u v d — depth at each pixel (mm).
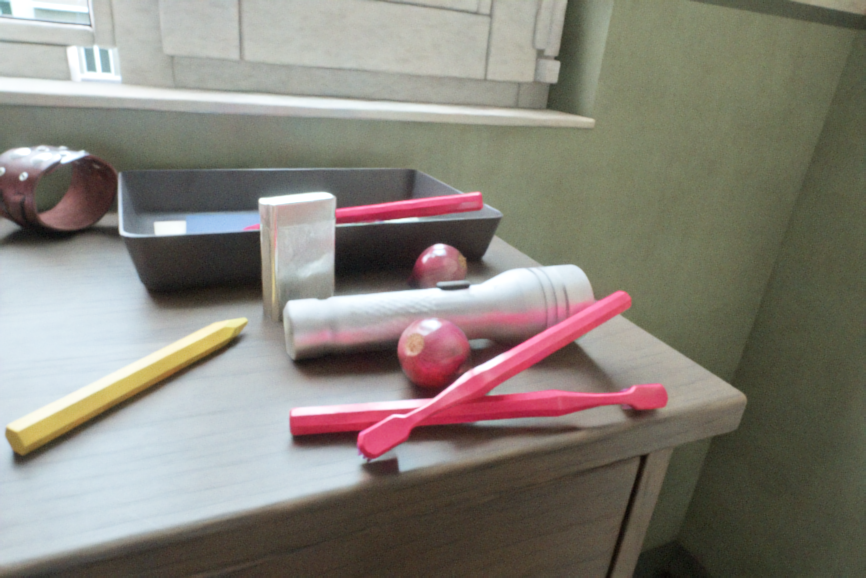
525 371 298
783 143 834
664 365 319
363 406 236
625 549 346
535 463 245
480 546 287
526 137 650
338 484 210
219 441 226
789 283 922
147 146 497
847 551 876
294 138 545
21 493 192
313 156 560
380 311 284
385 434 217
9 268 355
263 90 599
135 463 210
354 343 282
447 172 627
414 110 572
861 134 808
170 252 329
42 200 481
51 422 214
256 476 210
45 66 516
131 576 183
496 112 630
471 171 639
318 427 229
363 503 213
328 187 526
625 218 764
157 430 228
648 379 302
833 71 816
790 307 924
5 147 456
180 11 524
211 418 238
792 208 904
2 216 398
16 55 505
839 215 844
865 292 821
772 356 960
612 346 334
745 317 972
